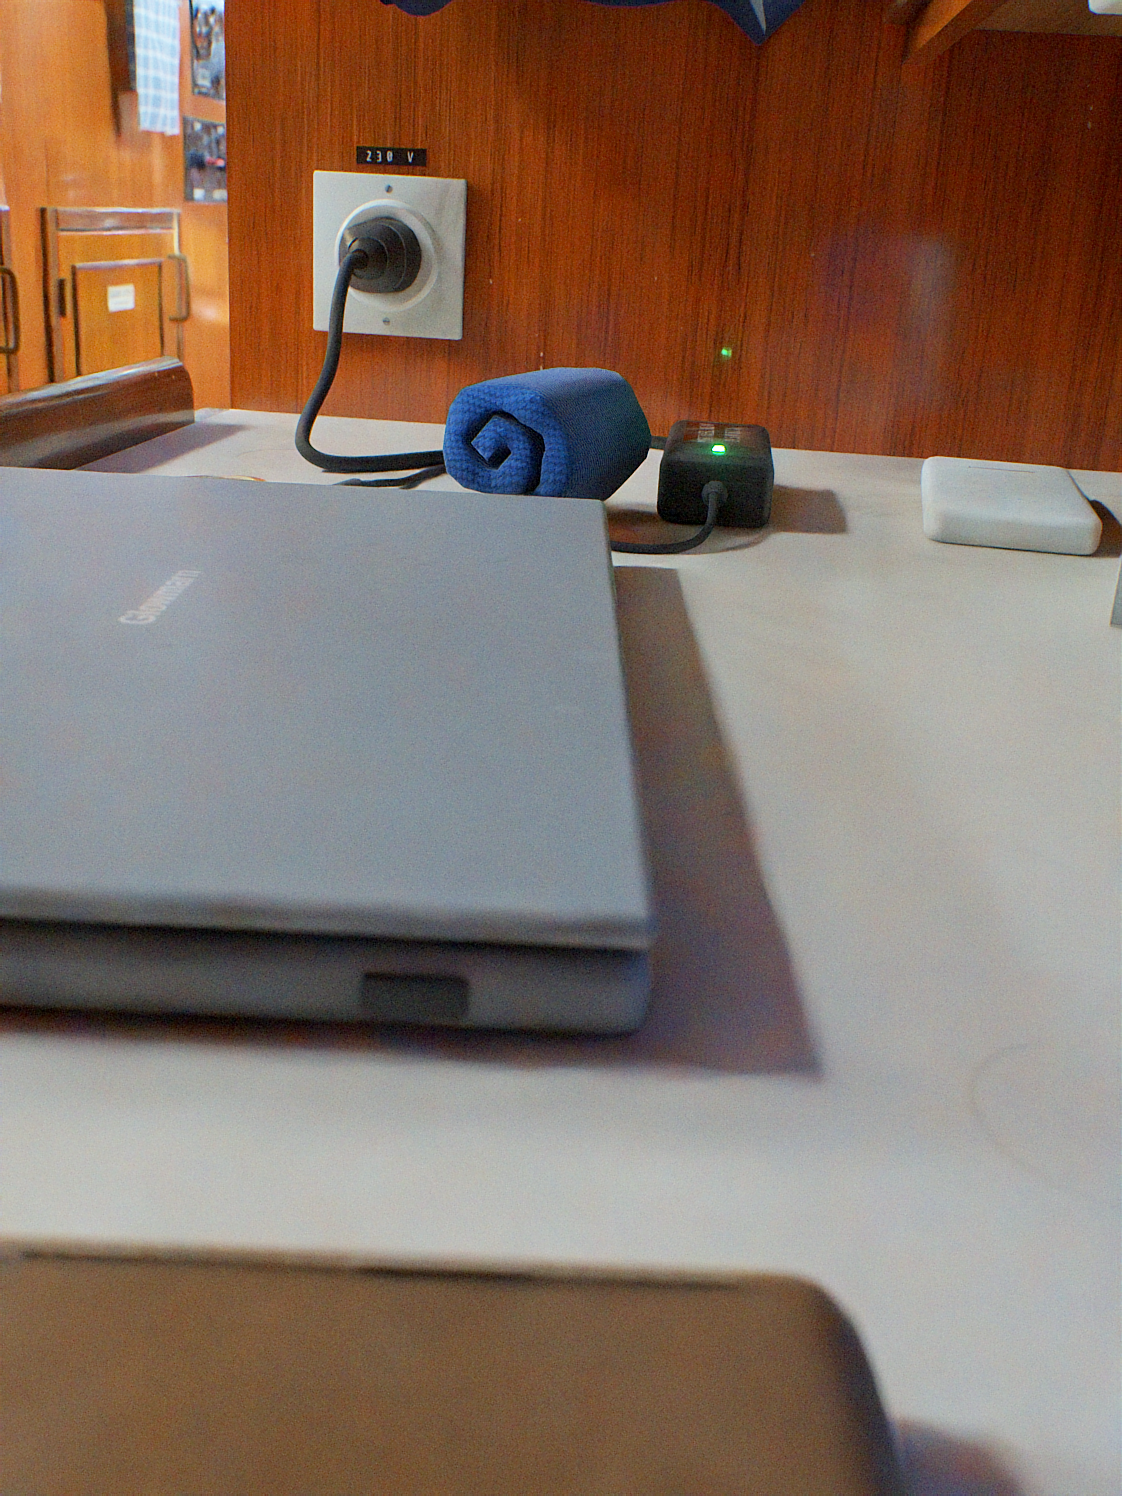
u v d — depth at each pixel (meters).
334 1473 0.126
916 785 0.340
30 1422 0.129
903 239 0.787
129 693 0.298
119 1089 0.208
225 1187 0.189
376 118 0.795
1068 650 0.458
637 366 0.822
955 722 0.385
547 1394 0.135
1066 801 0.335
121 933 0.219
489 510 0.496
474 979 0.219
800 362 0.812
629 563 0.537
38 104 2.246
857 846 0.305
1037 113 0.761
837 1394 0.138
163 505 0.474
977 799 0.334
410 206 0.800
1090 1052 0.233
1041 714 0.395
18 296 2.127
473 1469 0.127
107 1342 0.139
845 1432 0.134
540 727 0.292
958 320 0.797
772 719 0.379
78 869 0.221
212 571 0.396
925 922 0.273
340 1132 0.202
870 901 0.280
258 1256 0.150
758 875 0.288
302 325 0.834
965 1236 0.188
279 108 0.798
